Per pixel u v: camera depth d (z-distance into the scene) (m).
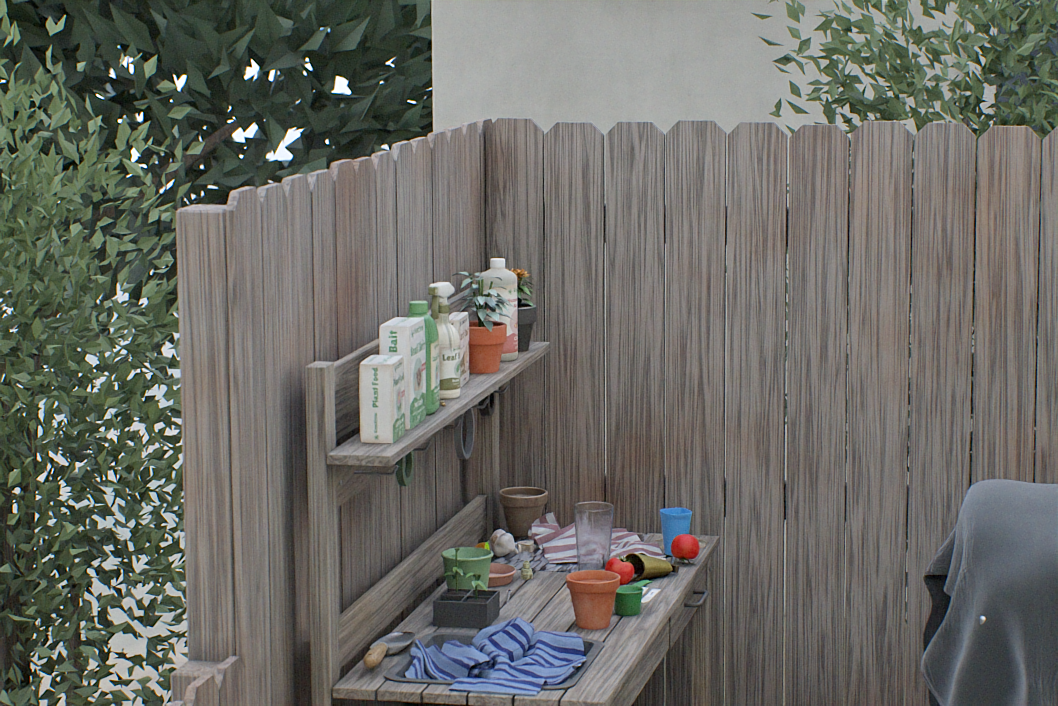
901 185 6.398
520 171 6.578
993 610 5.811
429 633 5.534
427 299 6.107
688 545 6.097
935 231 6.397
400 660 5.334
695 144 6.481
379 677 5.231
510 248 6.612
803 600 6.599
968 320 6.414
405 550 5.978
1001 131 6.330
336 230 5.397
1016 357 6.403
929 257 6.409
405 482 5.572
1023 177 6.336
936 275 6.413
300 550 5.233
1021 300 6.380
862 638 6.585
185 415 4.872
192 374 4.858
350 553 5.558
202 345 4.845
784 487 6.582
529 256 6.606
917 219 6.401
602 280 6.578
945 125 6.354
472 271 6.510
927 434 6.475
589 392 6.627
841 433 6.516
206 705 4.722
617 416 6.624
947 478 6.482
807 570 6.585
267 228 4.978
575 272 6.588
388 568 5.853
